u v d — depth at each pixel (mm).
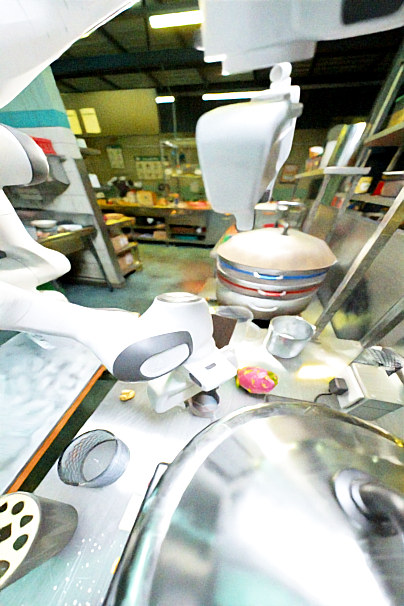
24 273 509
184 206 3463
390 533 126
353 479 148
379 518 127
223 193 161
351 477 149
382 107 2101
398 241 664
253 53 130
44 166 369
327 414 251
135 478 350
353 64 3624
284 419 226
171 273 2851
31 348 689
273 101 139
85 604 245
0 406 512
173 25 2728
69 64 2603
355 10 106
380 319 675
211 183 157
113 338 255
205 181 158
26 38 200
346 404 426
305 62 3587
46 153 1395
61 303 269
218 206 173
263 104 134
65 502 322
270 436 199
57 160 1494
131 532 204
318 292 1277
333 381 447
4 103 251
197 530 144
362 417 435
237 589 115
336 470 161
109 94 2746
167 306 274
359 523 129
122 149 5551
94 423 428
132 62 2480
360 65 3676
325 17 110
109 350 245
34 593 251
